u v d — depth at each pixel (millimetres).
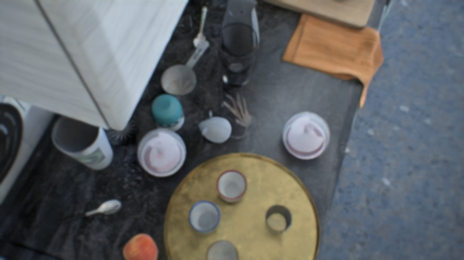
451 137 2039
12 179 927
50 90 411
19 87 432
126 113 434
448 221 1882
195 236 950
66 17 296
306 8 1179
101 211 968
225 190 983
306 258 933
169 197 989
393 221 1879
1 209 909
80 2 299
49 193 992
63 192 993
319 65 1128
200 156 1029
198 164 1021
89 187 998
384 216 1887
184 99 1063
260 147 1039
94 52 340
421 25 2295
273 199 984
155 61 459
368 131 2049
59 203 983
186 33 1173
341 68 1122
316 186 1001
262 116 1073
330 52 1146
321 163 1024
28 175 939
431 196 1925
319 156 1031
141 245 884
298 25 1182
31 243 948
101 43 341
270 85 1109
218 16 1196
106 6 329
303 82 1113
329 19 1178
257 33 1080
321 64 1129
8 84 435
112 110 411
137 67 418
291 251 938
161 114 995
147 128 1058
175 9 470
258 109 1081
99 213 974
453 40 2258
